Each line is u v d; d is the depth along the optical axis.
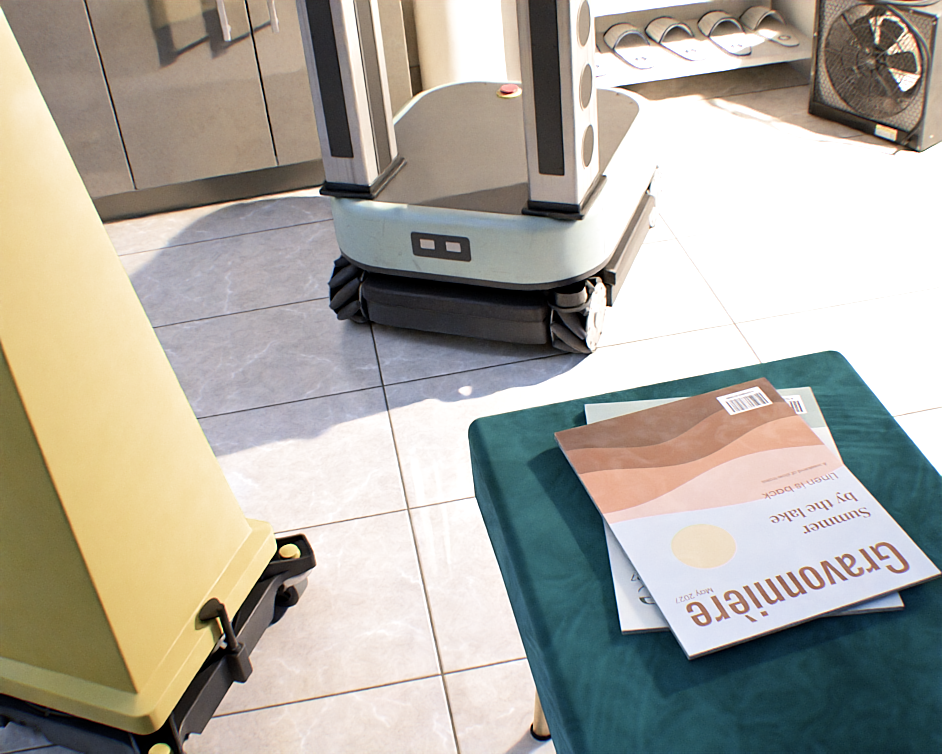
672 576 0.865
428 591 1.492
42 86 2.194
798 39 2.675
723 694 0.783
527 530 0.937
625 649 0.825
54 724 1.256
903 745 0.733
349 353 1.956
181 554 1.261
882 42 2.350
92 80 2.205
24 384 1.024
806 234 2.134
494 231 1.748
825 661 0.797
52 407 1.060
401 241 1.823
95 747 1.253
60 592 1.152
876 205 2.199
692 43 2.685
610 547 0.905
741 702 0.776
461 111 2.092
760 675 0.793
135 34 2.168
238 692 1.383
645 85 2.778
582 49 1.620
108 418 1.135
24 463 1.066
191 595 1.281
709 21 2.733
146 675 1.210
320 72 1.740
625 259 1.932
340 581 1.521
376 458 1.722
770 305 1.953
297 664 1.411
